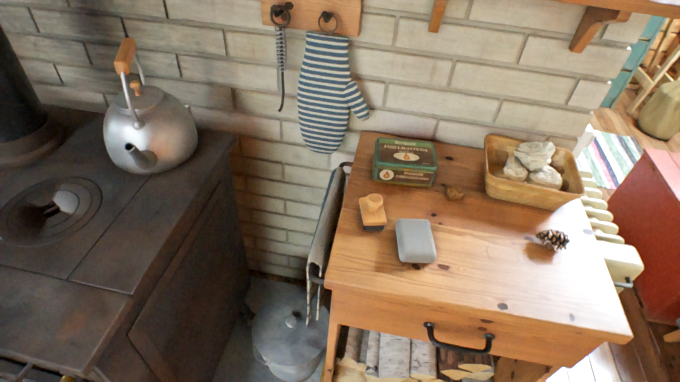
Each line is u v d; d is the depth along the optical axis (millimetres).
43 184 705
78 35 935
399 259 676
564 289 647
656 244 1446
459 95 857
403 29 782
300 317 1128
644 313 1457
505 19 732
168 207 681
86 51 967
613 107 2679
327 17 709
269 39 853
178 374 789
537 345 675
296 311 1142
